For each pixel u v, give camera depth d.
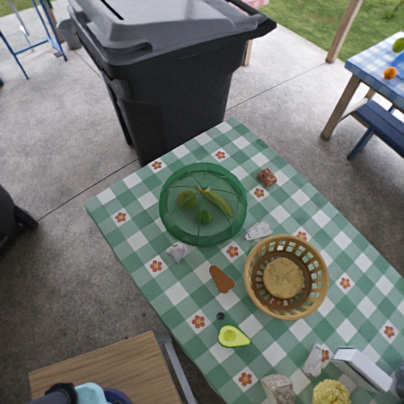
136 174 1.120
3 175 2.020
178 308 0.880
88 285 1.637
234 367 0.794
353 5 2.225
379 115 1.781
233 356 0.810
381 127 1.721
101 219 1.025
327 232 1.009
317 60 2.808
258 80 2.570
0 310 1.536
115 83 1.283
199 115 1.592
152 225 1.016
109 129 2.234
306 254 0.921
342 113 1.957
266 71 2.650
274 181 1.097
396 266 1.701
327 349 0.813
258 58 2.764
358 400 0.737
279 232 1.008
